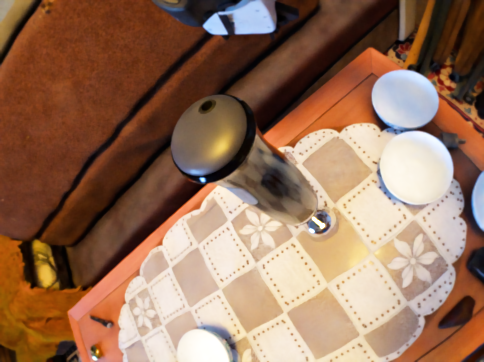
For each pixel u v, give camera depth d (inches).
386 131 16.71
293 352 15.89
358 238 16.11
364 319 14.38
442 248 13.09
